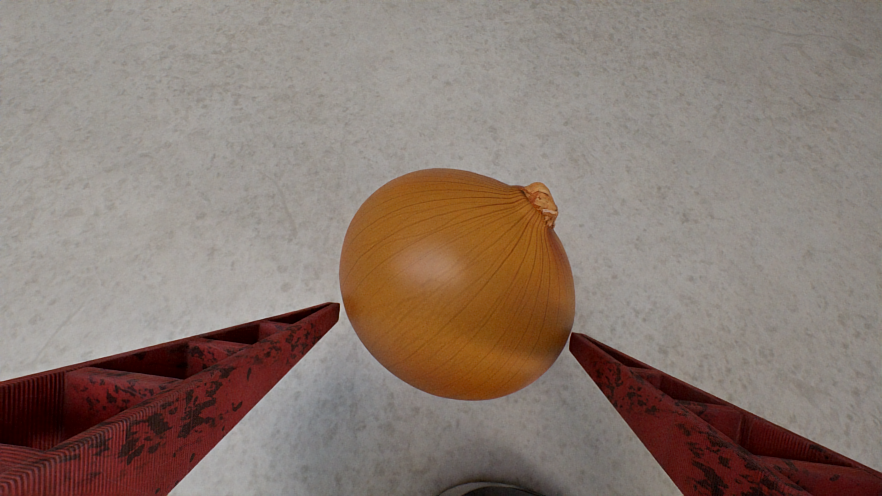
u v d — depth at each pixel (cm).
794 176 19.2
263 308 14.5
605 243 16.8
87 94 18.1
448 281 7.8
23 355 13.2
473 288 7.8
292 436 12.7
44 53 18.9
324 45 20.6
